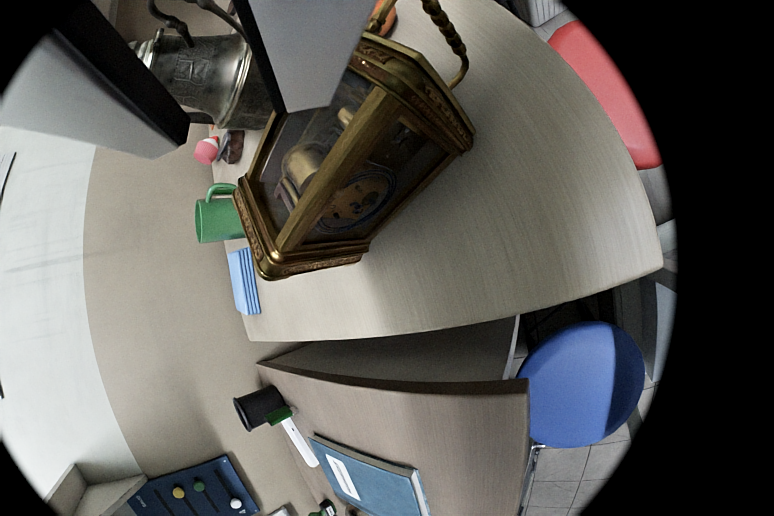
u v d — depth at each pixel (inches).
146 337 15.50
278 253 5.02
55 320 10.39
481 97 3.61
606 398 5.07
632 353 4.10
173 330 17.16
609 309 11.92
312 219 4.42
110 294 14.44
